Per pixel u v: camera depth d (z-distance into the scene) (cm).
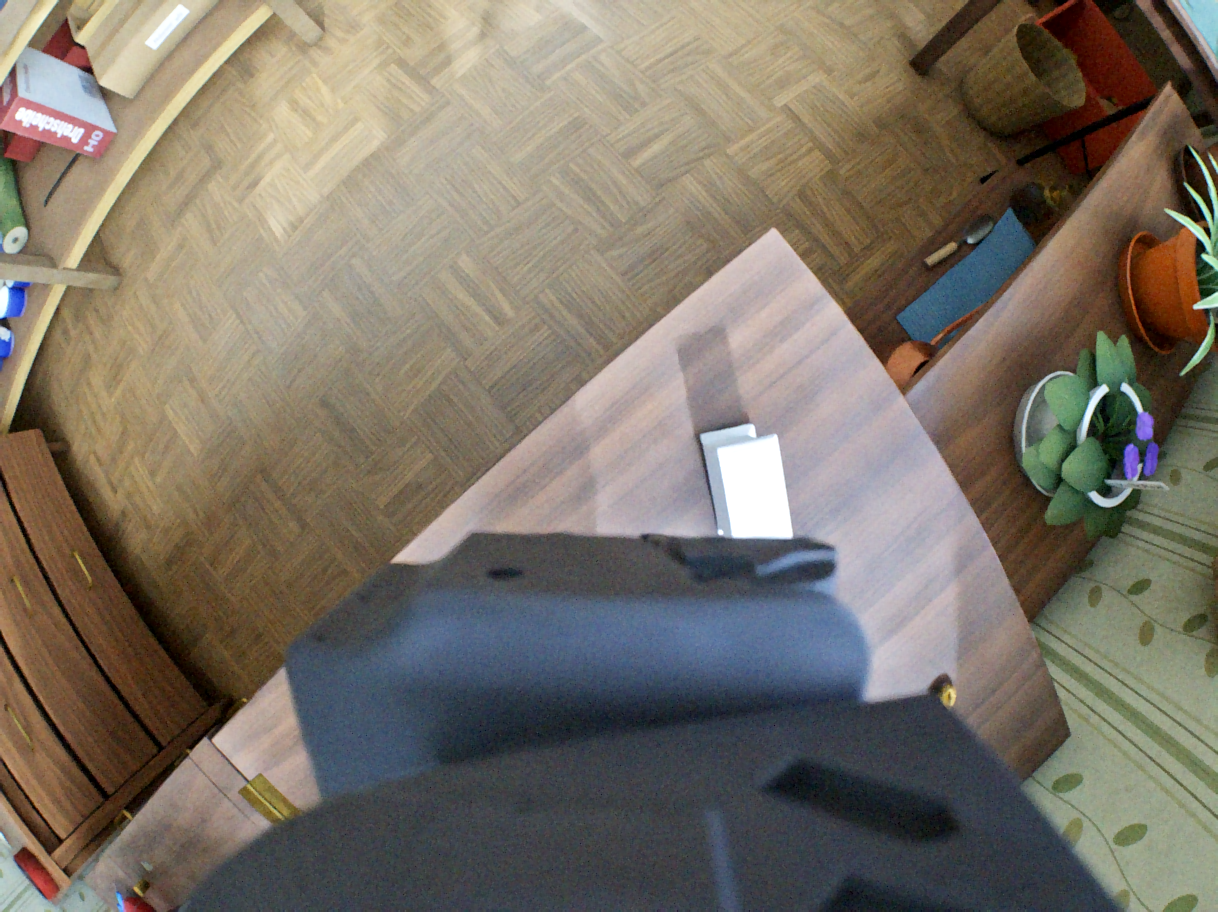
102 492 108.2
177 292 100.3
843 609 5.1
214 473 106.1
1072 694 32.8
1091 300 37.7
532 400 102.3
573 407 26.4
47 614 72.4
